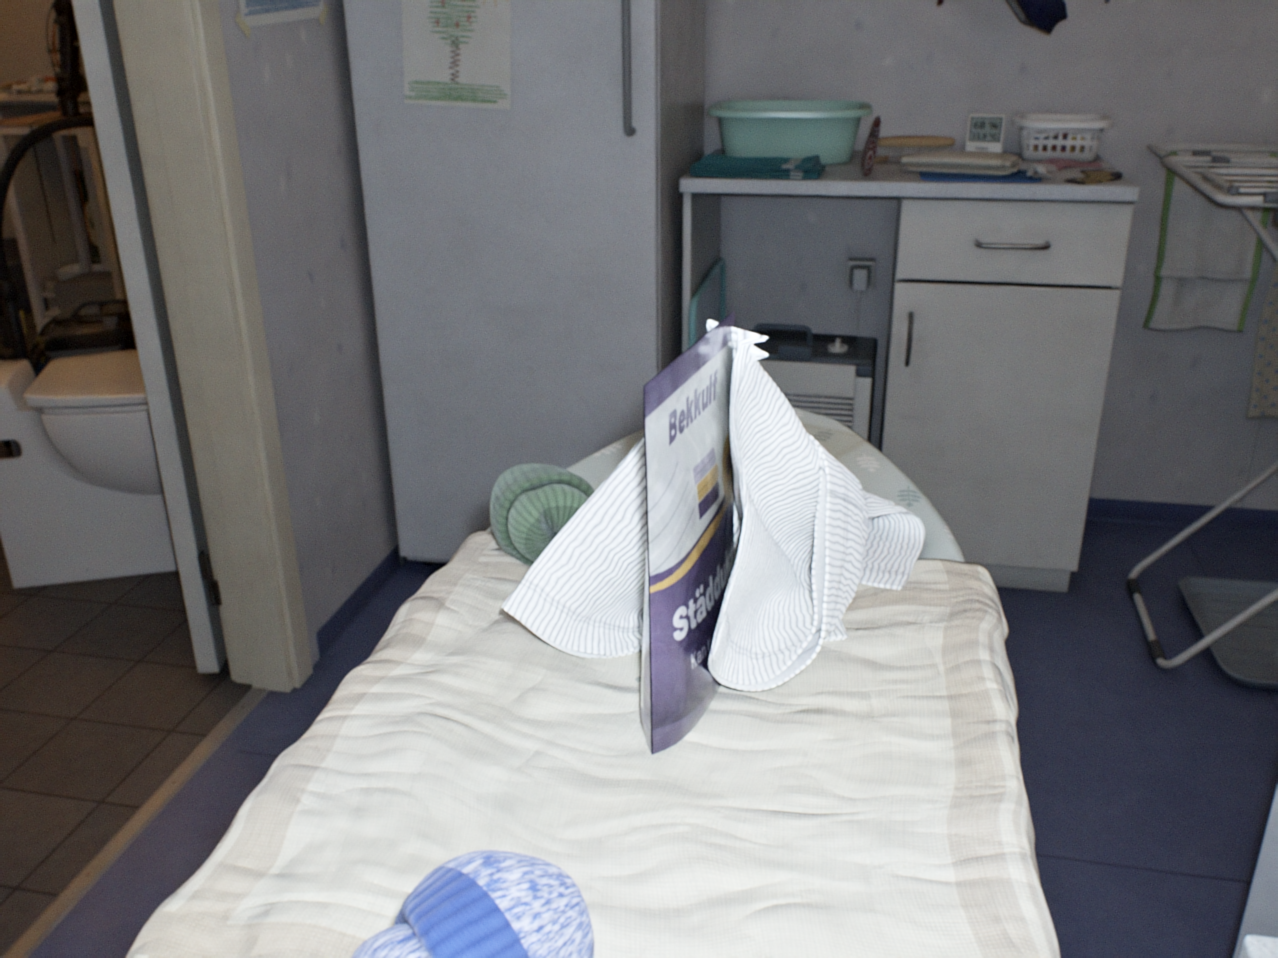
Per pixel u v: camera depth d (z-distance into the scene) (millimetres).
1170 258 2386
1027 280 2175
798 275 2742
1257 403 2533
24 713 2099
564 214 2180
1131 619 2364
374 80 2158
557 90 2093
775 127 2342
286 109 1990
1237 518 2739
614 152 2114
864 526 667
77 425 2389
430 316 2320
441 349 2343
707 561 556
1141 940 1561
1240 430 2662
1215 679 2153
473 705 594
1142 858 1710
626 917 454
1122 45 2411
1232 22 2352
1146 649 2255
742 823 506
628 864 482
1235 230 2328
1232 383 2626
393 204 2245
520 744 563
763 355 581
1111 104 2458
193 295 1868
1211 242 2351
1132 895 1640
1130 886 1656
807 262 2726
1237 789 1855
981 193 2114
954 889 467
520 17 2058
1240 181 2297
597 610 633
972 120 2461
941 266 2199
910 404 2316
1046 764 1922
